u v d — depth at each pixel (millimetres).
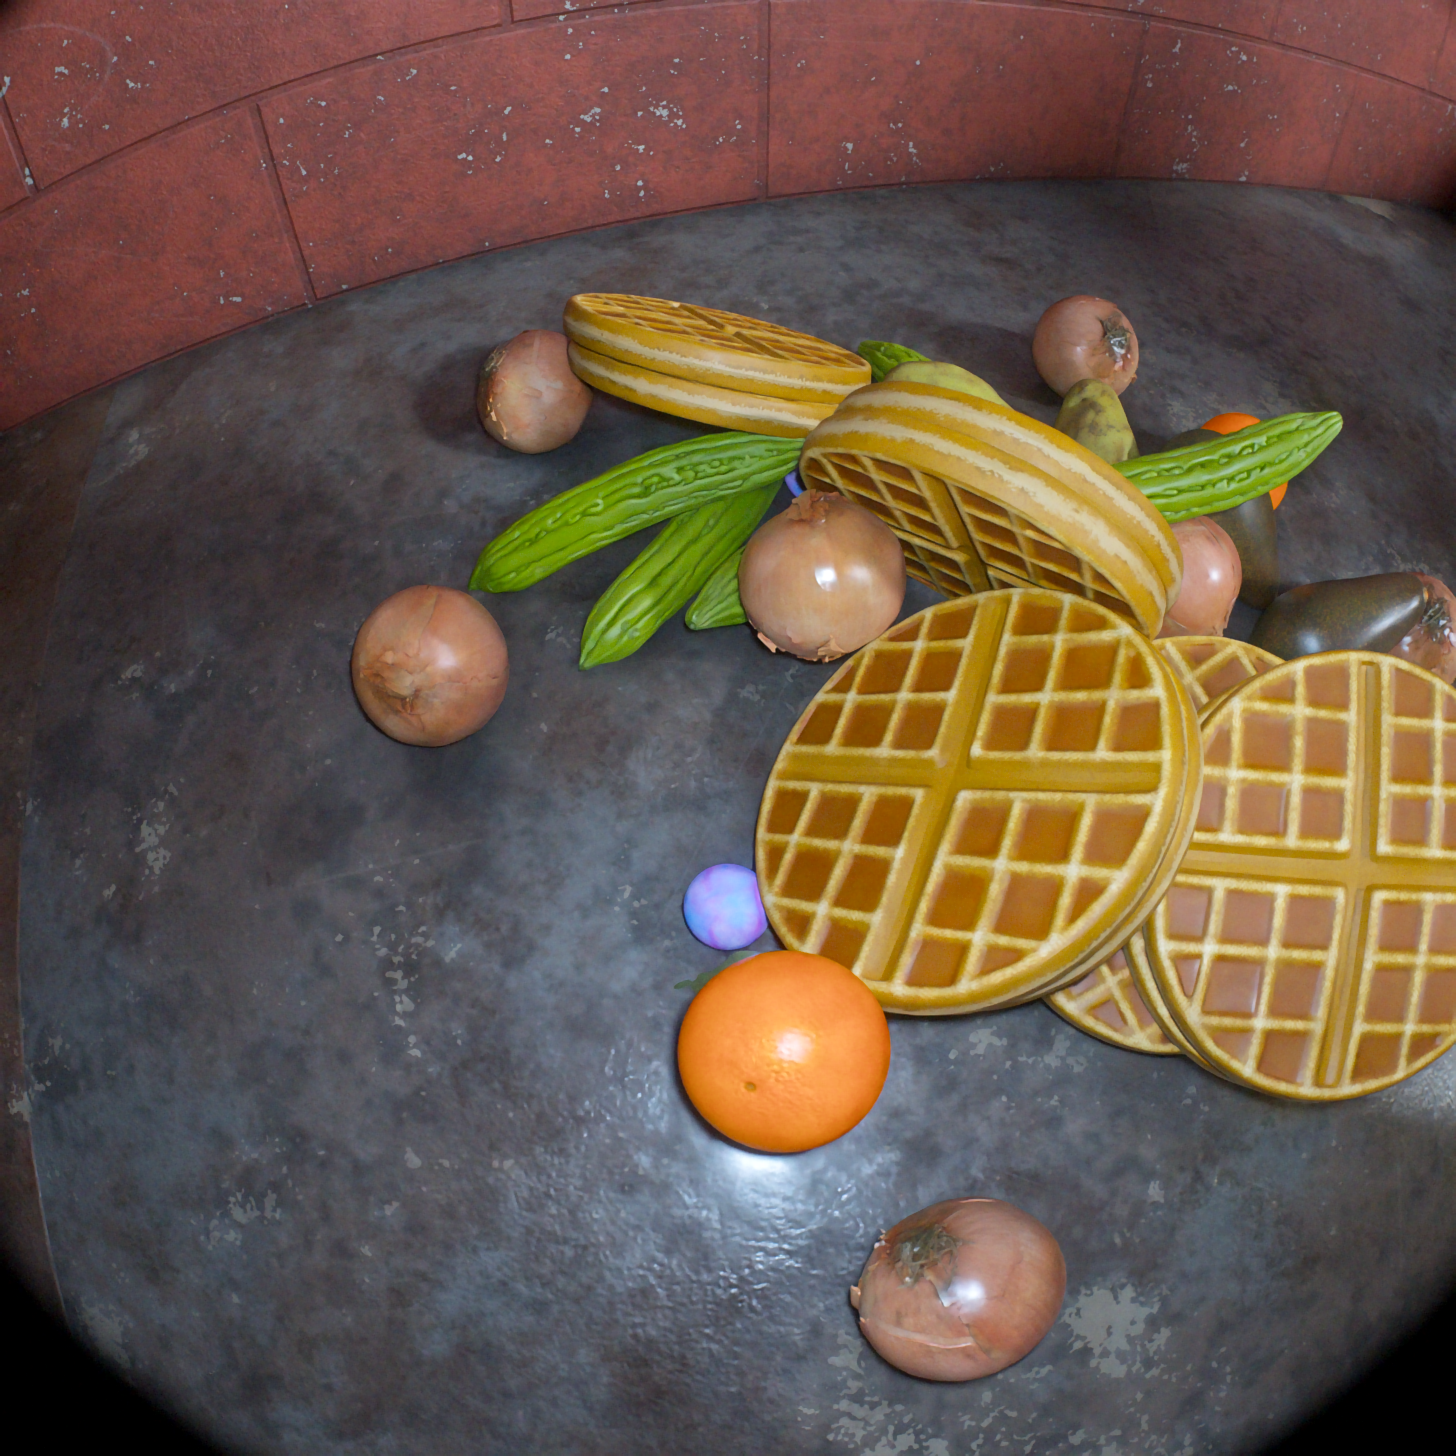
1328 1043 233
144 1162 269
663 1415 228
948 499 328
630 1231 277
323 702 418
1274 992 246
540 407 471
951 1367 195
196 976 328
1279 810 269
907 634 370
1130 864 241
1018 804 282
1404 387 601
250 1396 209
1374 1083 216
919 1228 239
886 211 710
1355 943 242
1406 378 610
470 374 571
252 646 438
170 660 432
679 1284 264
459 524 488
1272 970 248
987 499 293
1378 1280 225
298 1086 303
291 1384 217
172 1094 292
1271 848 265
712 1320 255
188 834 370
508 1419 222
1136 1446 201
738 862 372
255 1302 239
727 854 374
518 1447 214
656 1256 271
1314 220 799
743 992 249
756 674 428
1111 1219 271
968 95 672
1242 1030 245
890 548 365
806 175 705
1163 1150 286
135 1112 283
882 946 284
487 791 391
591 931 353
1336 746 269
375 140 549
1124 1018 291
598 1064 319
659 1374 240
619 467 428
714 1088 237
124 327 571
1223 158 791
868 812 323
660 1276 266
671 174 666
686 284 632
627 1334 250
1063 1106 303
